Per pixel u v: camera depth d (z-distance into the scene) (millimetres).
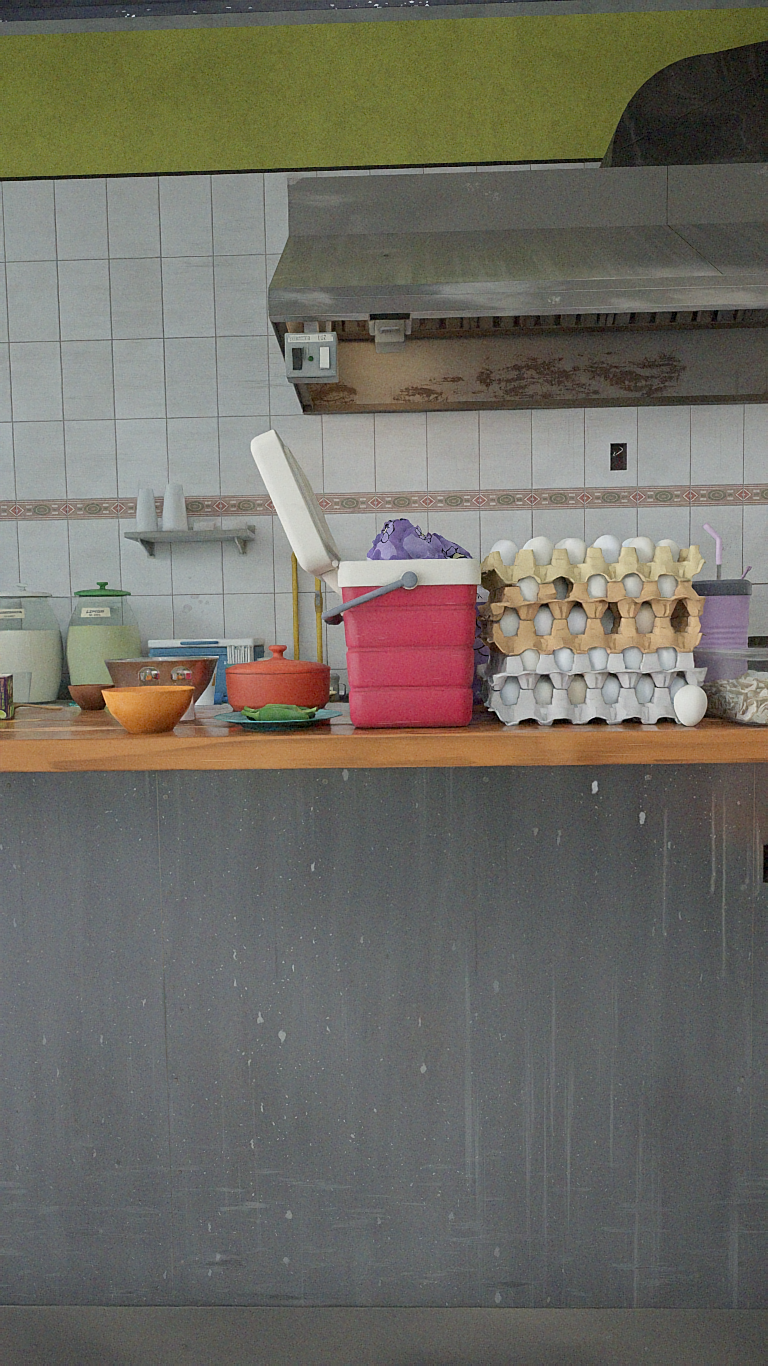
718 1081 1212
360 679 1222
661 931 1199
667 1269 1232
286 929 1213
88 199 3316
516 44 3243
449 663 1215
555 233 2877
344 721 1342
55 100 3301
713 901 1194
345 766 1167
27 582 3422
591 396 3309
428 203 2945
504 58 3247
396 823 1199
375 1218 1239
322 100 3275
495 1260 1238
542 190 2932
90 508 3396
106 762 1175
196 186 3302
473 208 2942
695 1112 1216
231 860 1209
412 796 1196
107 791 1208
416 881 1204
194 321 3336
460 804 1195
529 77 3250
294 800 1200
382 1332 1248
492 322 3228
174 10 1677
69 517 3400
